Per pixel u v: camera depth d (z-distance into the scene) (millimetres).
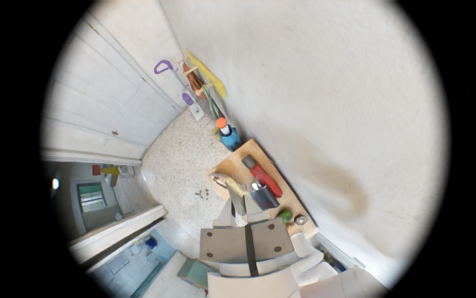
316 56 56
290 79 114
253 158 484
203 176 1420
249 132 552
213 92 693
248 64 162
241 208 119
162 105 1096
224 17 70
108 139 355
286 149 280
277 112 204
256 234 70
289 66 98
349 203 99
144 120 965
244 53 142
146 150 1407
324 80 70
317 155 163
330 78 62
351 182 91
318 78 76
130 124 731
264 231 71
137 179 1318
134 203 1168
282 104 171
